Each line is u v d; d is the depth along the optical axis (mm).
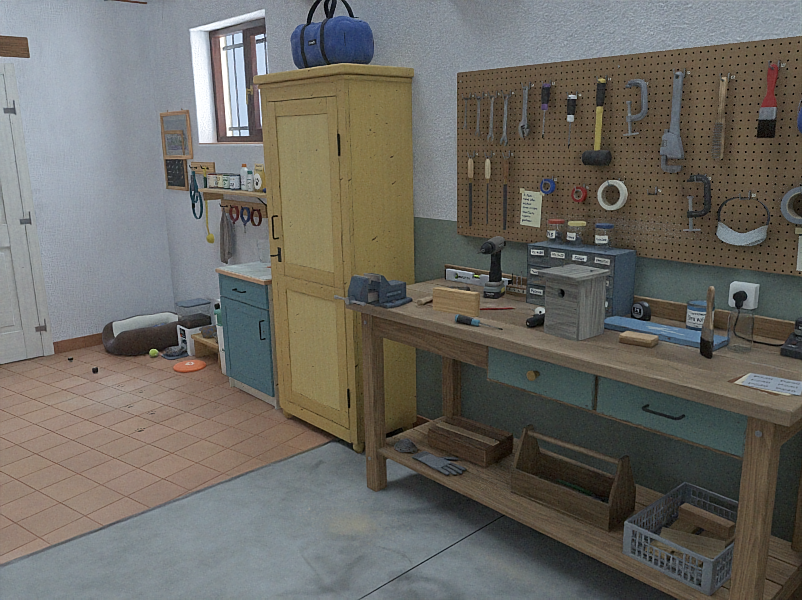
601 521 2452
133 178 5540
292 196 3585
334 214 3333
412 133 3464
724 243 2395
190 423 3980
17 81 4885
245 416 4065
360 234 3318
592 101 2674
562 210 2858
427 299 2889
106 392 4496
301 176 3496
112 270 5541
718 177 2372
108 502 3126
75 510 3066
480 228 3204
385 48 3503
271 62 4263
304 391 3820
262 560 2674
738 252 2365
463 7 3093
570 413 3036
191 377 4749
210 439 3762
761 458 1842
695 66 2366
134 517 2997
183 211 5506
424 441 3198
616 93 2596
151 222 5695
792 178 2203
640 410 2083
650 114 2512
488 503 2658
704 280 2495
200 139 5134
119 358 5195
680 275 2558
